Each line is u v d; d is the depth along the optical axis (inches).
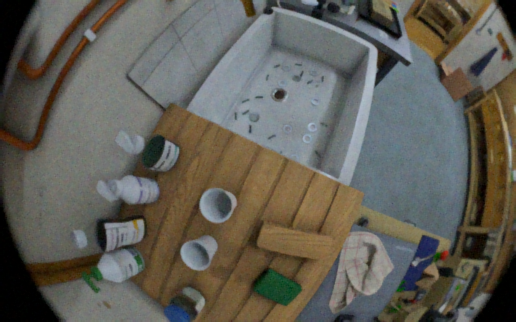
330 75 27.80
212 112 20.67
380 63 27.22
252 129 25.19
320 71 28.00
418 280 14.72
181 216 13.02
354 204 13.35
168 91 14.92
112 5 4.85
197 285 11.23
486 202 24.47
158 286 10.81
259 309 10.62
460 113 57.30
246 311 10.53
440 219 43.05
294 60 28.61
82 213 7.77
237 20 19.22
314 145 24.52
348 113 21.12
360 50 21.34
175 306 7.63
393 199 47.23
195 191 13.62
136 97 11.54
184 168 14.21
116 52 7.53
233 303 10.79
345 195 13.44
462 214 41.60
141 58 9.85
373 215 19.10
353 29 21.51
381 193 48.01
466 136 53.24
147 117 13.91
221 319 10.10
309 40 24.82
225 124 25.43
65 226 5.43
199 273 11.62
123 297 7.55
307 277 11.57
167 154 12.38
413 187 47.90
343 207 13.18
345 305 13.89
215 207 12.70
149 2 7.44
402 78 60.76
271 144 24.59
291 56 28.88
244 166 14.18
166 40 11.25
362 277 15.51
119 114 10.38
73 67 4.59
